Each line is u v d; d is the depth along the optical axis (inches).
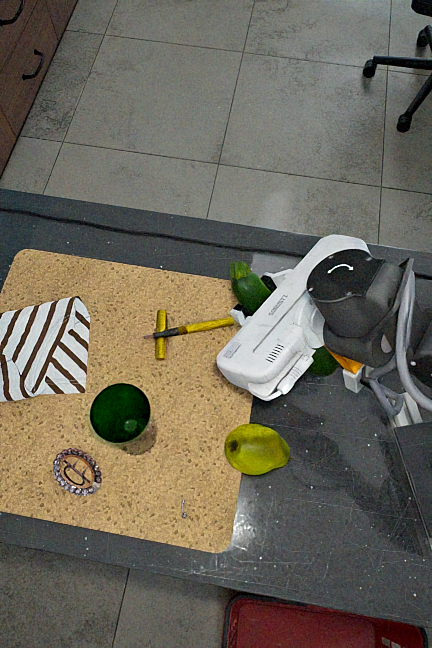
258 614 49.14
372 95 77.13
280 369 18.30
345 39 82.12
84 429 25.00
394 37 82.33
